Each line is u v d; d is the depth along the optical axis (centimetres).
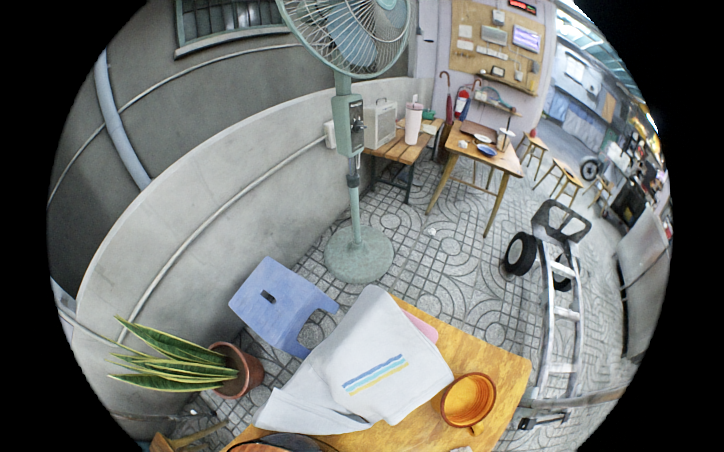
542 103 112.1
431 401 20.2
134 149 45.0
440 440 14.7
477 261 91.6
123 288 19.7
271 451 9.7
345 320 29.8
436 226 109.5
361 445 15.8
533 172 158.9
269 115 47.9
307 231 94.0
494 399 14.7
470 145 79.7
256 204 59.5
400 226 110.6
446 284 84.9
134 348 19.3
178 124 66.2
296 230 85.7
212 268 50.4
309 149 71.0
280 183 65.7
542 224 69.8
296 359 64.4
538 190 135.3
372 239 100.3
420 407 20.2
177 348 28.4
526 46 70.6
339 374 20.1
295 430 16.4
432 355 21.0
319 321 76.3
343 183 105.7
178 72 45.4
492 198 126.0
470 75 147.6
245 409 44.6
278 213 71.1
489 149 74.9
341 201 112.3
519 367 20.7
